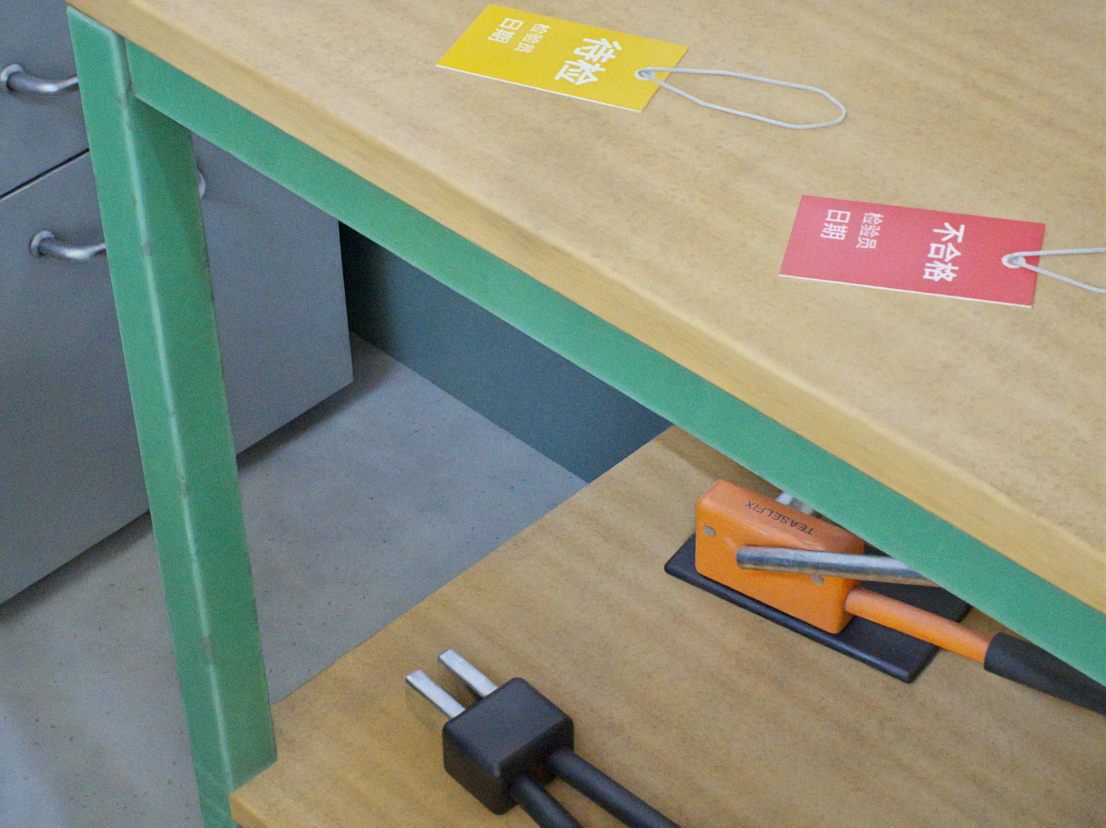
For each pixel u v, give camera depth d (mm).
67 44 1755
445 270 1032
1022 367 890
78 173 1816
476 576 1572
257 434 2084
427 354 2168
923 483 866
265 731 1445
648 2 1082
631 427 1996
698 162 992
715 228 959
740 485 1524
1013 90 1020
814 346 904
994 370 890
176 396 1267
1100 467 850
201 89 1106
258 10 1091
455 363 2142
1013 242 943
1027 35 1049
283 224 1993
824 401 885
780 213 965
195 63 1089
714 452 1649
